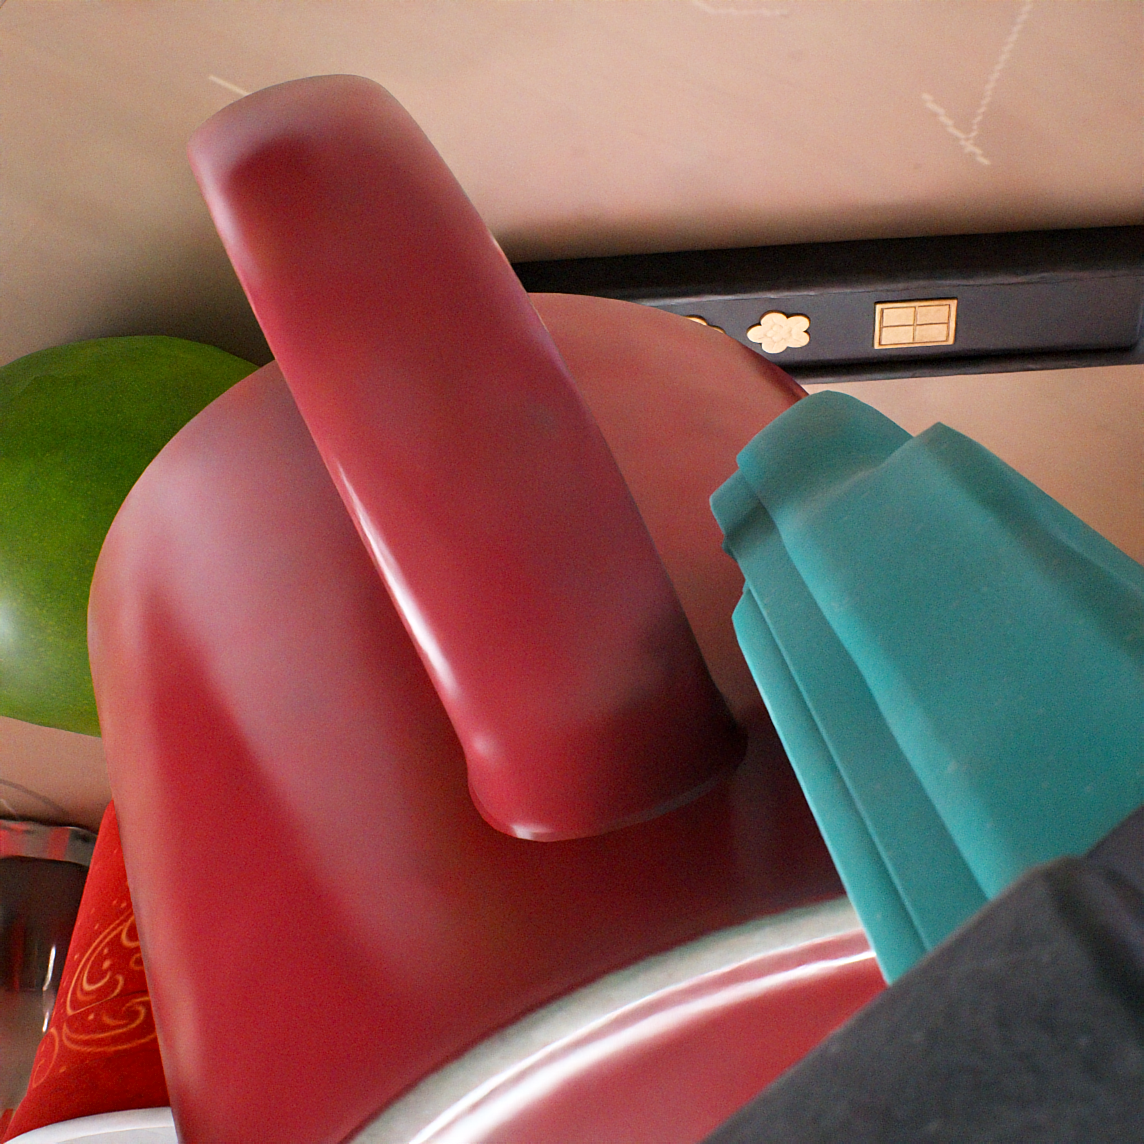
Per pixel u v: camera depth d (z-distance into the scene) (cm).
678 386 17.5
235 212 12.0
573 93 26.0
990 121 26.5
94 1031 29.3
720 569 14.3
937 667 8.0
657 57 25.6
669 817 11.9
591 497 10.9
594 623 11.0
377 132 12.3
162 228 27.6
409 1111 11.2
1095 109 26.4
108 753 18.0
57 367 26.5
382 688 14.0
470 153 26.8
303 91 13.2
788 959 11.4
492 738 11.4
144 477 19.1
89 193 27.1
